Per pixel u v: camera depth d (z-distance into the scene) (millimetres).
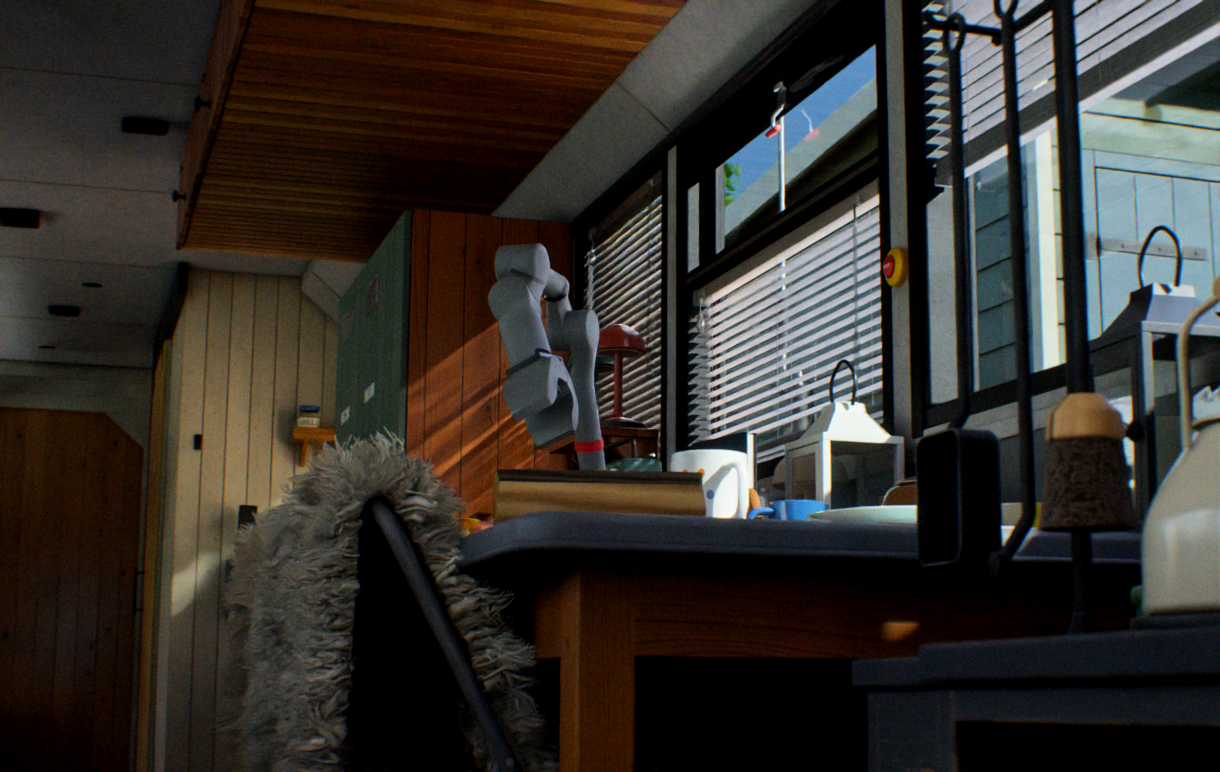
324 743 1736
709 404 3468
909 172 2633
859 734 2691
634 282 4008
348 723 2567
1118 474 1113
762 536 1583
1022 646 813
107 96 4593
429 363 4246
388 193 4541
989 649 842
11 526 8197
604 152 4002
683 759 3347
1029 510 1205
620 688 1584
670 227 3696
